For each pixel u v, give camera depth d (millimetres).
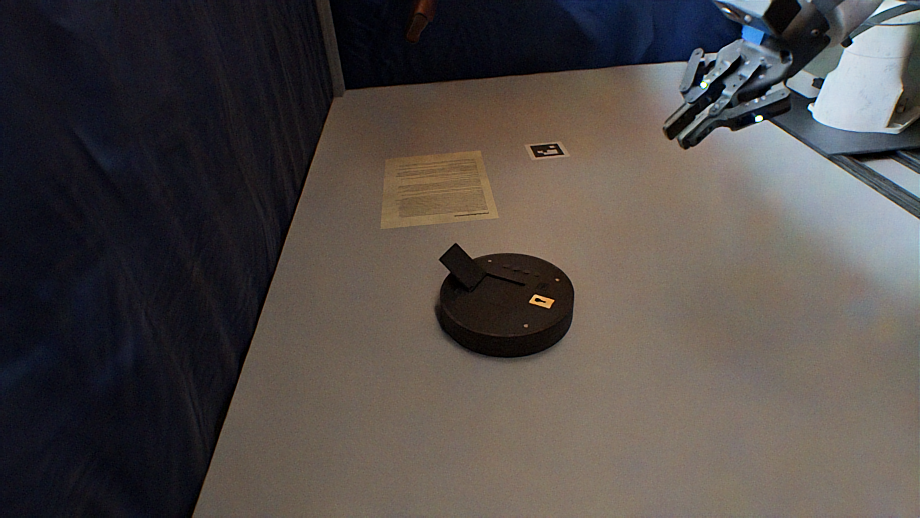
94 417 410
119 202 469
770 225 881
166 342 522
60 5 410
